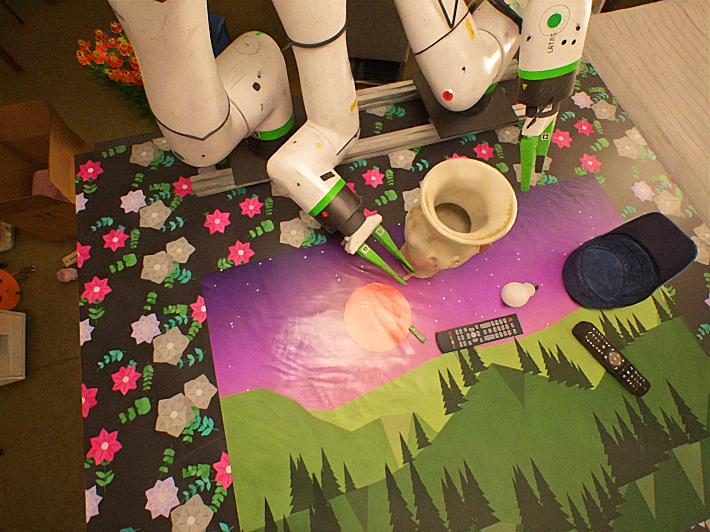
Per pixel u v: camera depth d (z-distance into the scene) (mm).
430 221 485
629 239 753
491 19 639
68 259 1524
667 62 1337
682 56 1353
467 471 640
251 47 589
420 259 612
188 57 370
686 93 1285
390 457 642
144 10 299
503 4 576
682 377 718
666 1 1469
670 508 634
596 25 1367
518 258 795
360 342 713
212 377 678
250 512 603
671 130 1206
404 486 627
